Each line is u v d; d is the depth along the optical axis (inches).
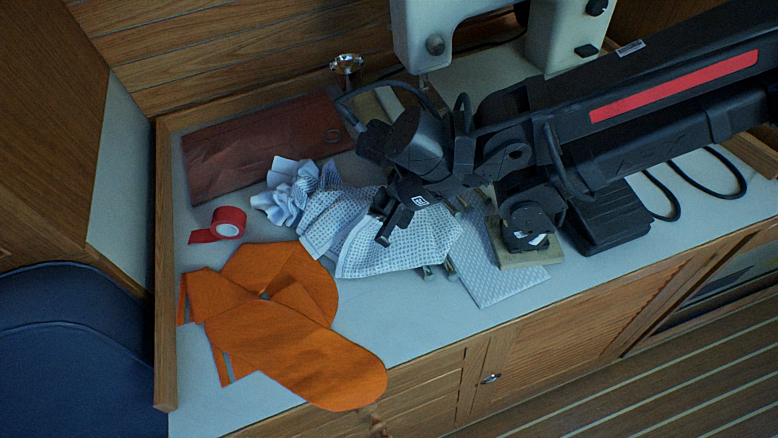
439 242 22.48
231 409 19.14
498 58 29.08
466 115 15.56
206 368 20.48
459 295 21.42
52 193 18.03
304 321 20.95
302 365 19.94
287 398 19.17
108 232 21.34
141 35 28.18
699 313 48.15
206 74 31.60
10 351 16.90
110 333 19.01
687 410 42.29
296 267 23.46
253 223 25.96
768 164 23.54
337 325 21.13
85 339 18.02
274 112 32.38
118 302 20.34
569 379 44.42
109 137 25.13
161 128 31.04
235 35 30.24
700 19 13.41
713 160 25.11
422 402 29.66
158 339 20.24
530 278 21.45
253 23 30.04
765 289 47.91
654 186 24.39
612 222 21.21
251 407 19.10
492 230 22.92
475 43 35.89
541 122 14.24
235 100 32.60
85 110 23.40
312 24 31.53
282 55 32.52
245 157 29.46
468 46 35.72
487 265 22.21
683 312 48.41
